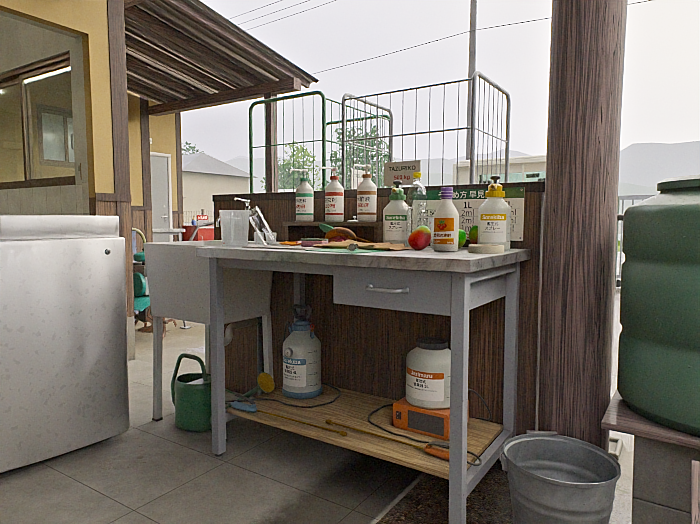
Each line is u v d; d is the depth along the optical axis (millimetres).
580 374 1725
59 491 1812
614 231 1709
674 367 1342
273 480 1877
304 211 2323
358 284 1633
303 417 1985
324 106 2876
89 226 2079
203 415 2306
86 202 3298
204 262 2129
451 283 1457
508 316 1886
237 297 2222
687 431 1339
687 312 1312
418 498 1758
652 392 1398
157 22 4103
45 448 1967
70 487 1838
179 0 3736
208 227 8830
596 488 1324
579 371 1726
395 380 2258
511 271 1819
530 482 1379
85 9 3145
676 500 1369
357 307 2348
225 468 1968
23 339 1893
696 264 1299
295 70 4830
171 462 2019
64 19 3045
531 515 1395
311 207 2339
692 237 1296
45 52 3639
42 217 1944
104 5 3243
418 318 2176
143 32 4357
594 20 1643
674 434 1337
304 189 2316
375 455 1691
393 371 2261
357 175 3085
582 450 1558
